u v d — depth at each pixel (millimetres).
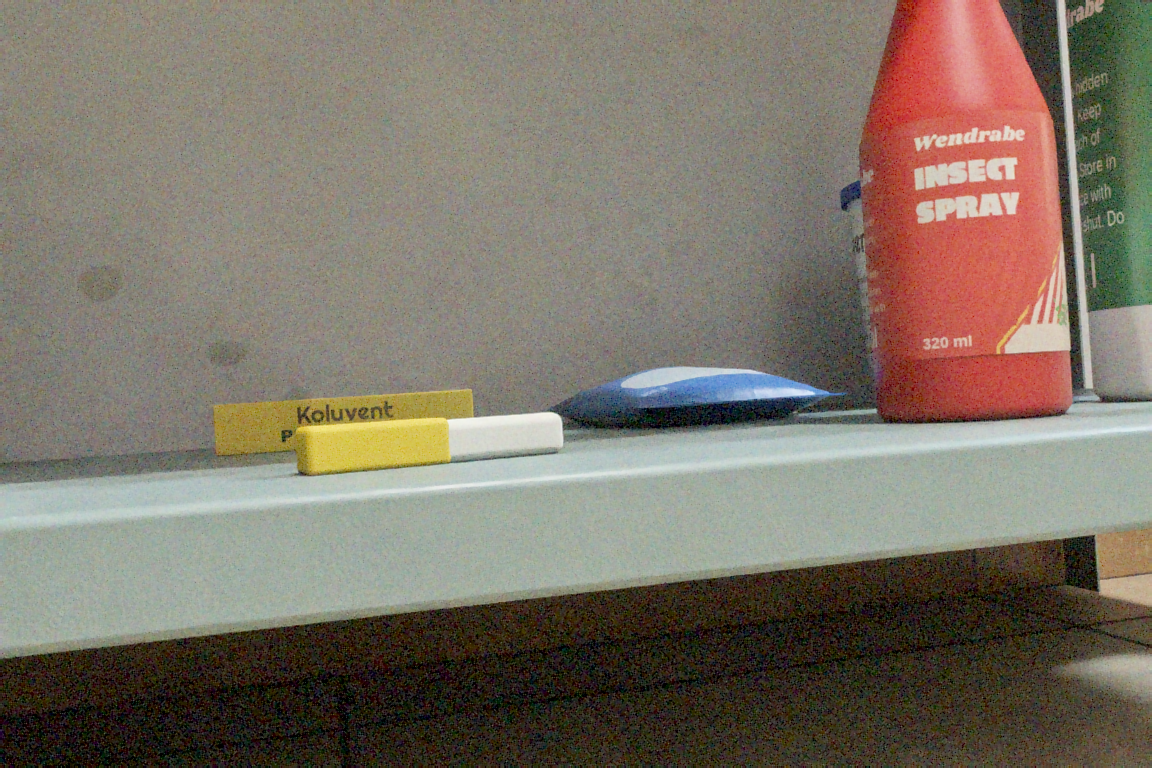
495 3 593
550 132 599
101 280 536
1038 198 326
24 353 526
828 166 642
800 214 636
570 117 602
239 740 455
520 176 593
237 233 554
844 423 371
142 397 539
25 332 526
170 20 549
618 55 611
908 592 637
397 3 579
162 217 545
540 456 288
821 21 644
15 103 529
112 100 540
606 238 605
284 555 211
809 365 635
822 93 643
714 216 622
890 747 397
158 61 547
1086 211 410
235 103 556
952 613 608
